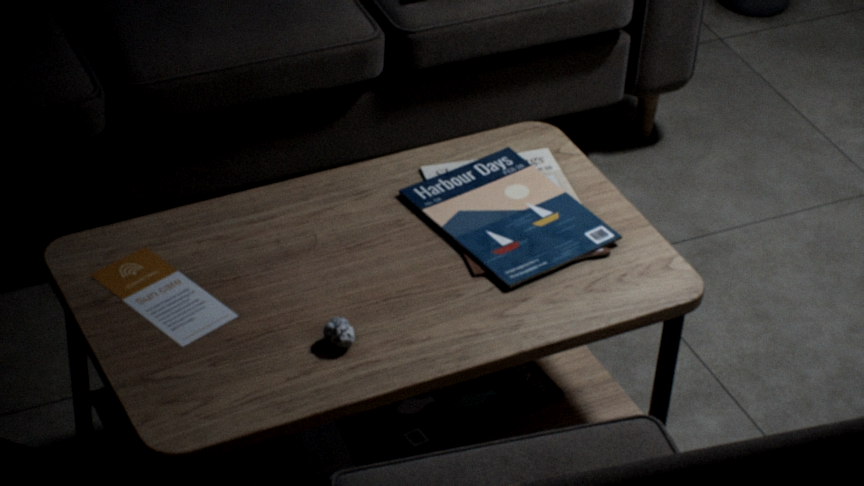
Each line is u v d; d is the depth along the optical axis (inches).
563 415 112.59
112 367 98.17
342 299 103.53
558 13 131.20
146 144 124.22
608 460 90.73
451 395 113.23
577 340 102.28
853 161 145.75
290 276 104.94
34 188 122.47
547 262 106.30
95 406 111.70
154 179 126.21
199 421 95.21
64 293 102.83
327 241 107.65
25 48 122.42
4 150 118.32
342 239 107.87
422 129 133.77
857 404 123.15
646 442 92.03
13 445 102.33
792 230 138.18
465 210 109.95
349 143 131.64
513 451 90.96
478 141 116.49
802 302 131.45
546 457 90.56
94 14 126.09
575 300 104.40
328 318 102.17
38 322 125.94
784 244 136.76
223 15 125.54
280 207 110.06
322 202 110.64
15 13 125.03
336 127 130.28
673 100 151.54
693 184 142.28
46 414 118.83
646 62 138.47
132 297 102.80
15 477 103.52
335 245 107.39
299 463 107.94
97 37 124.35
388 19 128.25
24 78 119.42
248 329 101.12
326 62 125.05
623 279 106.11
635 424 93.14
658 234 109.65
